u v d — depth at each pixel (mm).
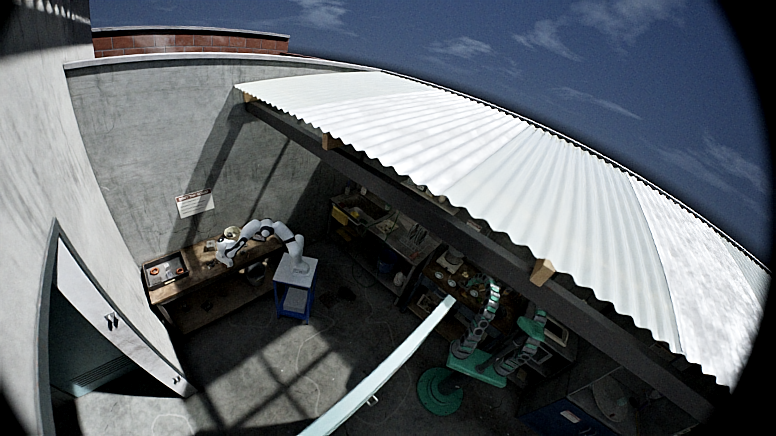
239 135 1986
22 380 189
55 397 964
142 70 1159
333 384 2112
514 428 1874
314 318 2704
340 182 3446
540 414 1705
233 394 1787
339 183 3442
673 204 1136
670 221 938
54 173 622
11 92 339
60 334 959
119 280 1116
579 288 1923
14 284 273
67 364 1034
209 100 1628
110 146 1220
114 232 1365
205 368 1897
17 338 225
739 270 614
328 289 3100
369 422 1857
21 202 374
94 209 1056
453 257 2563
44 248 449
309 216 3332
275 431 1624
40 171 510
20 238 340
